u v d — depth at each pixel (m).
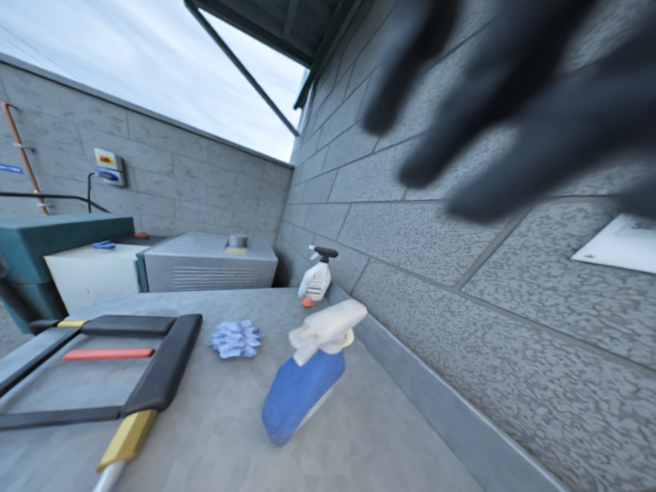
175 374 0.208
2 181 0.898
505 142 0.249
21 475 0.135
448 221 0.304
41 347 0.230
